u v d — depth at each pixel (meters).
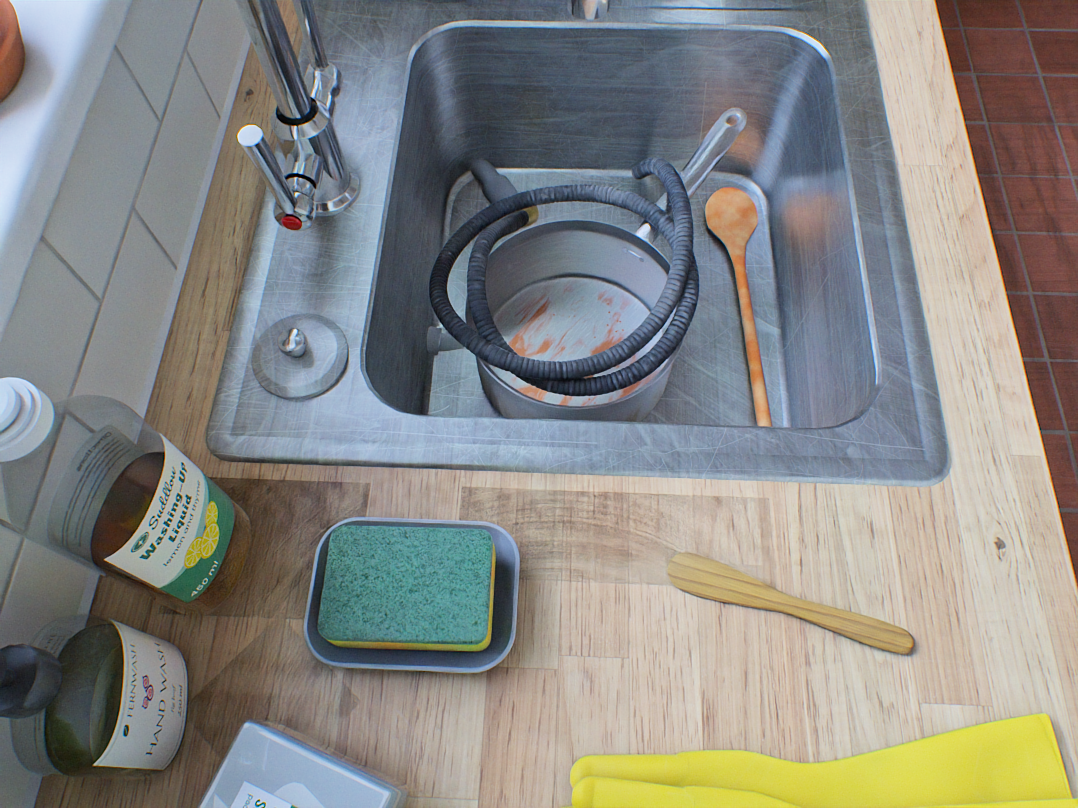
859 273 0.603
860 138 0.652
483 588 0.454
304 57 0.700
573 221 0.728
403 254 0.679
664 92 0.773
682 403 0.743
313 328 0.574
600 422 0.548
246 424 0.551
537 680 0.478
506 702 0.473
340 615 0.449
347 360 0.569
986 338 0.573
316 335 0.571
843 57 0.692
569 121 0.809
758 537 0.513
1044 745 0.454
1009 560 0.504
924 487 0.526
